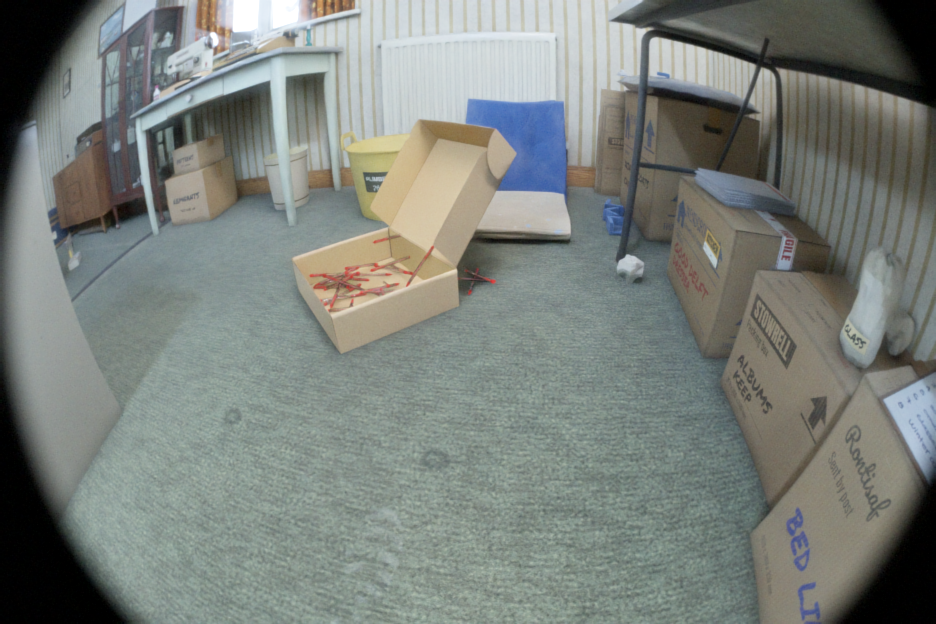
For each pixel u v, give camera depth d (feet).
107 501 1.215
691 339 2.836
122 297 3.529
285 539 1.485
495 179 3.096
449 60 5.425
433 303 3.158
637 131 3.313
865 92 1.600
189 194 5.505
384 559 1.477
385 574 1.404
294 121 6.173
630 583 1.301
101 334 2.797
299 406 2.326
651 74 5.223
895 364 1.055
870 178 1.860
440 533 1.628
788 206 2.551
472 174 2.944
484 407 2.368
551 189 5.148
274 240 4.710
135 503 1.325
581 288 3.536
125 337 2.804
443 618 1.215
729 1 1.208
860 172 2.002
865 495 0.603
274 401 2.343
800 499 1.024
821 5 0.769
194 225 5.653
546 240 4.427
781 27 1.463
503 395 2.453
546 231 4.219
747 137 3.653
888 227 1.686
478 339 2.947
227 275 3.920
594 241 4.403
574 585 1.343
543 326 3.066
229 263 4.192
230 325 3.081
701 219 2.780
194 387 2.361
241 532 1.451
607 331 2.983
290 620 1.069
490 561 1.491
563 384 2.517
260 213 5.756
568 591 1.318
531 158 4.906
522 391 2.478
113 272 4.240
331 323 2.720
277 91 4.172
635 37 4.958
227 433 2.043
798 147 3.063
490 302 3.370
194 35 5.349
